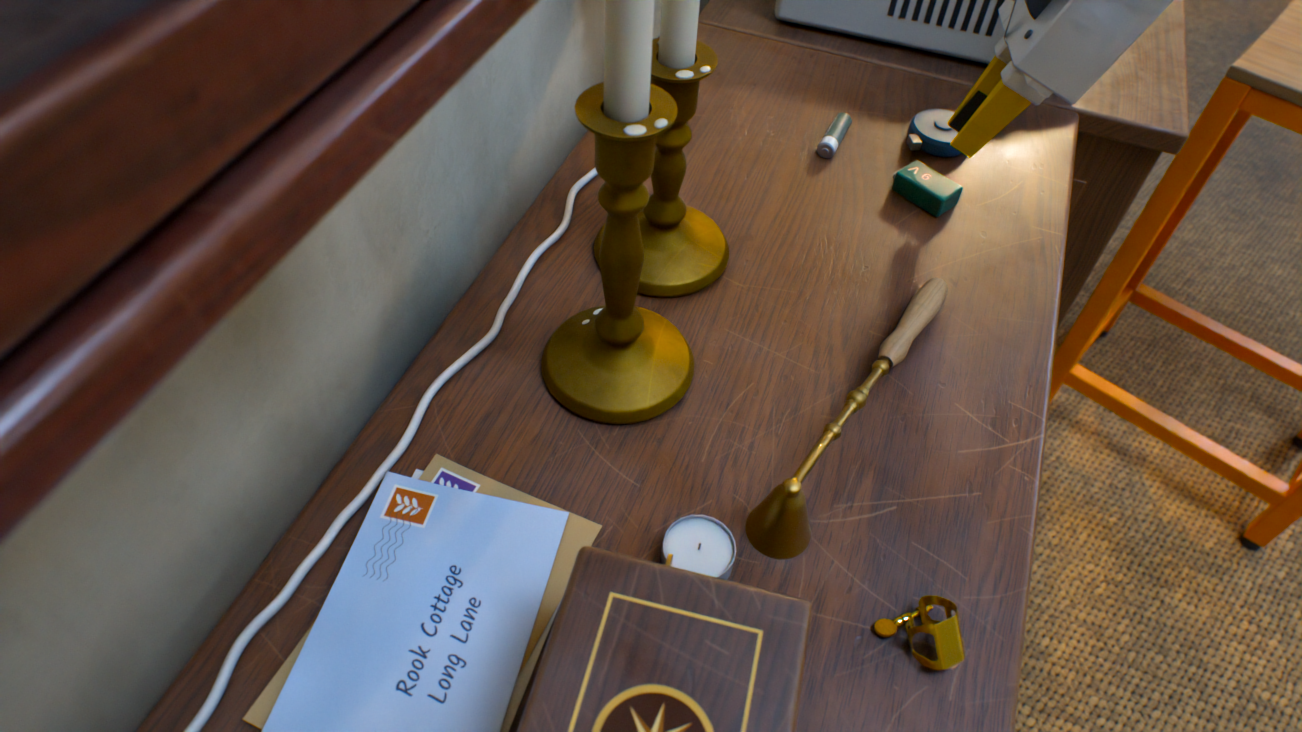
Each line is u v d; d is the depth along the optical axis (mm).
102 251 166
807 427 525
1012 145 723
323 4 203
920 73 869
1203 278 1825
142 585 404
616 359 522
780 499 448
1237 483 1355
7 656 343
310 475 514
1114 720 1219
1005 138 729
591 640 357
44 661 362
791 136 718
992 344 575
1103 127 839
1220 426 1569
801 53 803
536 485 491
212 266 183
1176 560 1388
